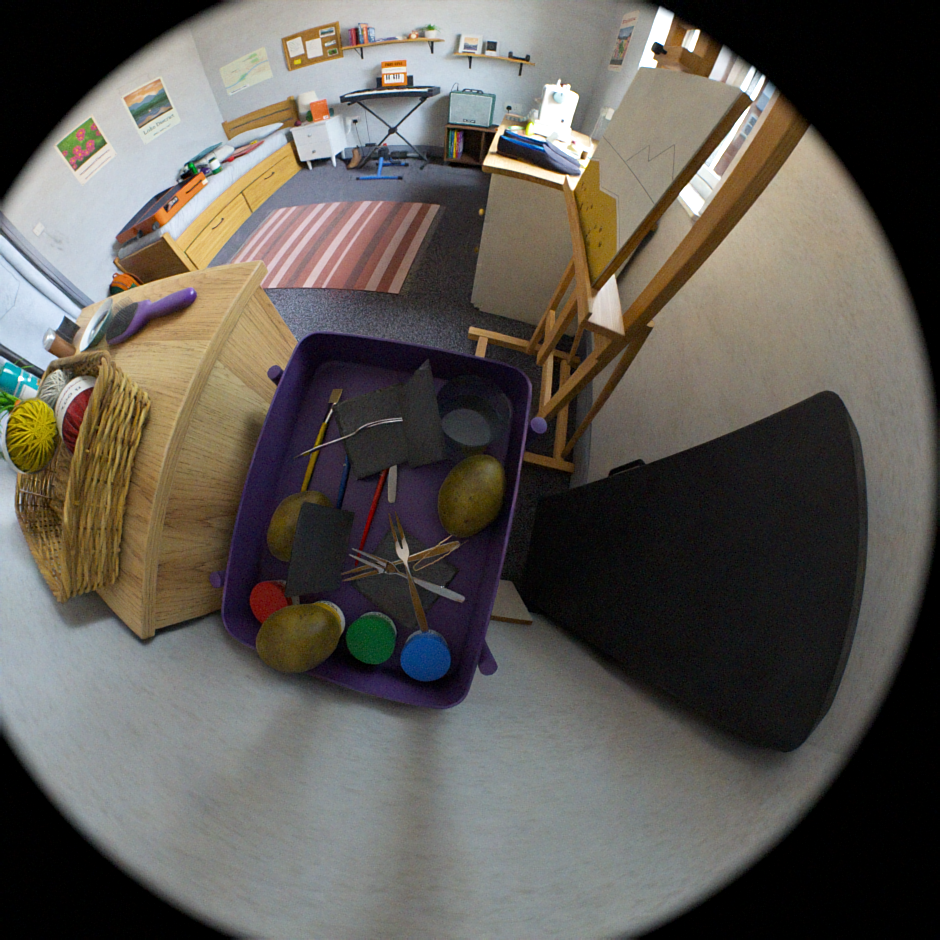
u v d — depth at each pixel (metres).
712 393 0.418
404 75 0.809
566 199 0.440
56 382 0.124
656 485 0.426
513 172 0.552
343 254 1.358
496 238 0.837
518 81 0.788
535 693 0.336
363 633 0.284
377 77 0.818
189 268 1.251
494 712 0.280
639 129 0.152
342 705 0.239
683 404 0.518
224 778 0.084
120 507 0.171
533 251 0.848
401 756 0.178
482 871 0.054
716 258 0.340
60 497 0.173
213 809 0.052
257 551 0.327
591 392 1.064
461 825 0.100
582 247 0.359
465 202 1.506
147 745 0.066
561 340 1.253
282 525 0.279
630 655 0.353
